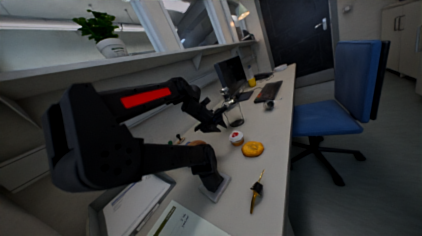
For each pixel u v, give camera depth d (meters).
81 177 0.104
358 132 0.644
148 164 0.173
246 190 0.322
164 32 0.948
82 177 0.104
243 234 0.243
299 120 0.886
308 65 2.266
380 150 0.885
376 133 1.006
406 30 1.266
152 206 0.406
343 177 0.837
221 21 1.701
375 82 0.543
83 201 0.520
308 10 1.933
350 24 1.771
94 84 0.596
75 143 0.106
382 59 0.512
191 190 0.404
